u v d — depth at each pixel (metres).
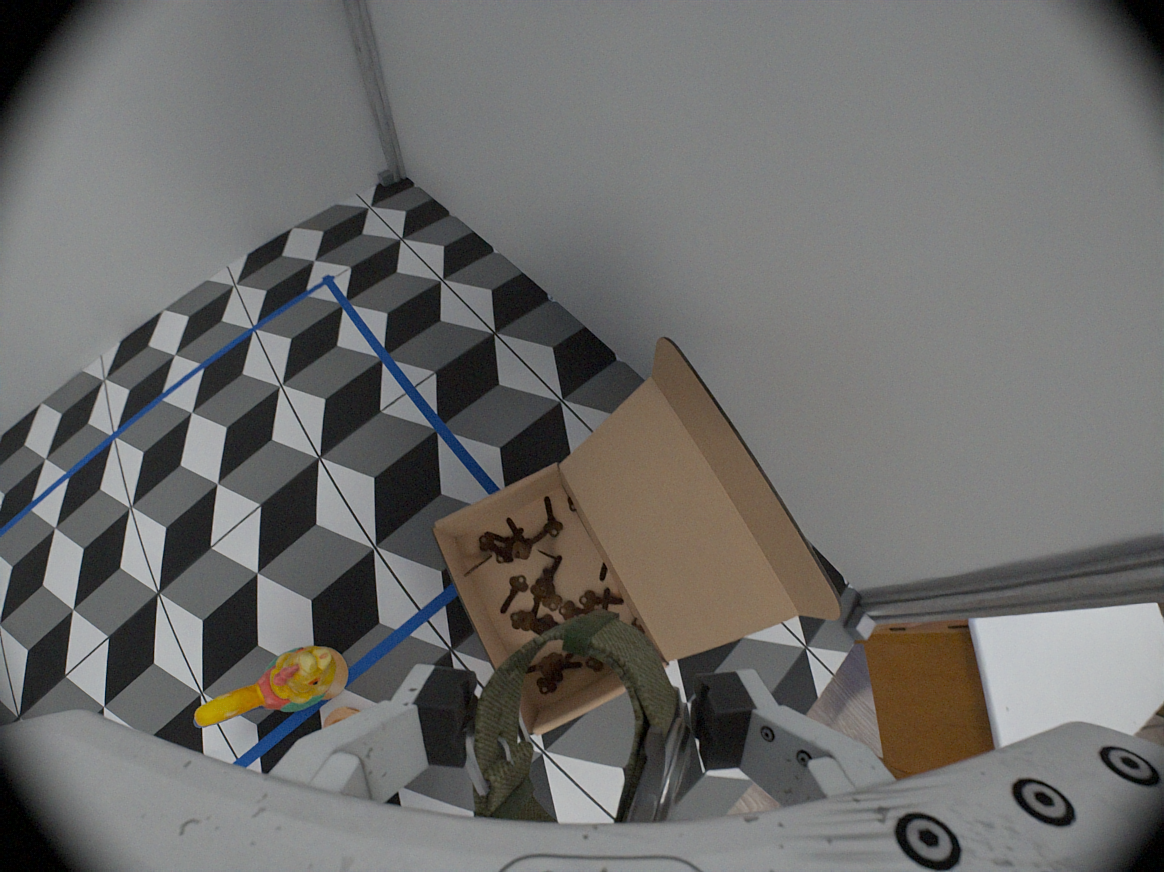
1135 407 0.156
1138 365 0.146
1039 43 0.107
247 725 0.353
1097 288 0.147
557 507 0.510
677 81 0.268
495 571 0.477
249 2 0.358
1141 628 0.604
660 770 0.064
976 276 0.203
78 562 0.381
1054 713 0.512
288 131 0.550
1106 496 0.192
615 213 0.432
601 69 0.305
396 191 0.767
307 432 0.522
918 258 0.228
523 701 0.387
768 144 0.257
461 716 0.074
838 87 0.193
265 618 0.412
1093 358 0.166
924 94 0.161
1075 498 0.213
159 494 0.447
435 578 0.468
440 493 0.513
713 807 0.384
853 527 0.451
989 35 0.120
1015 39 0.113
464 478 0.526
